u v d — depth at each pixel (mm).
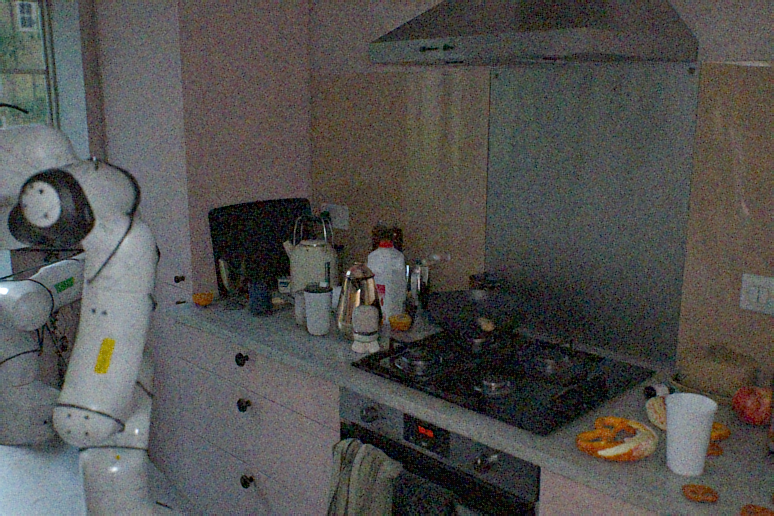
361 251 2696
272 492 2211
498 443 1533
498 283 2237
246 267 2634
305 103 2764
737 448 1478
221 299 2565
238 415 2285
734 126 1723
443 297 2181
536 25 1512
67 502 1534
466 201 2317
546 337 2162
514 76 2131
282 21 2638
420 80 2380
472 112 2251
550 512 1491
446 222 2388
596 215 2010
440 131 2351
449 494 1613
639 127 1889
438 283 2451
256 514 2294
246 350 2200
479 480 1643
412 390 1769
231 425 2323
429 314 2290
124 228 1158
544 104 2074
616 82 1915
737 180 1735
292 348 2064
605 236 2000
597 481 1377
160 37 2450
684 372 1755
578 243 2061
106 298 1160
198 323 2334
